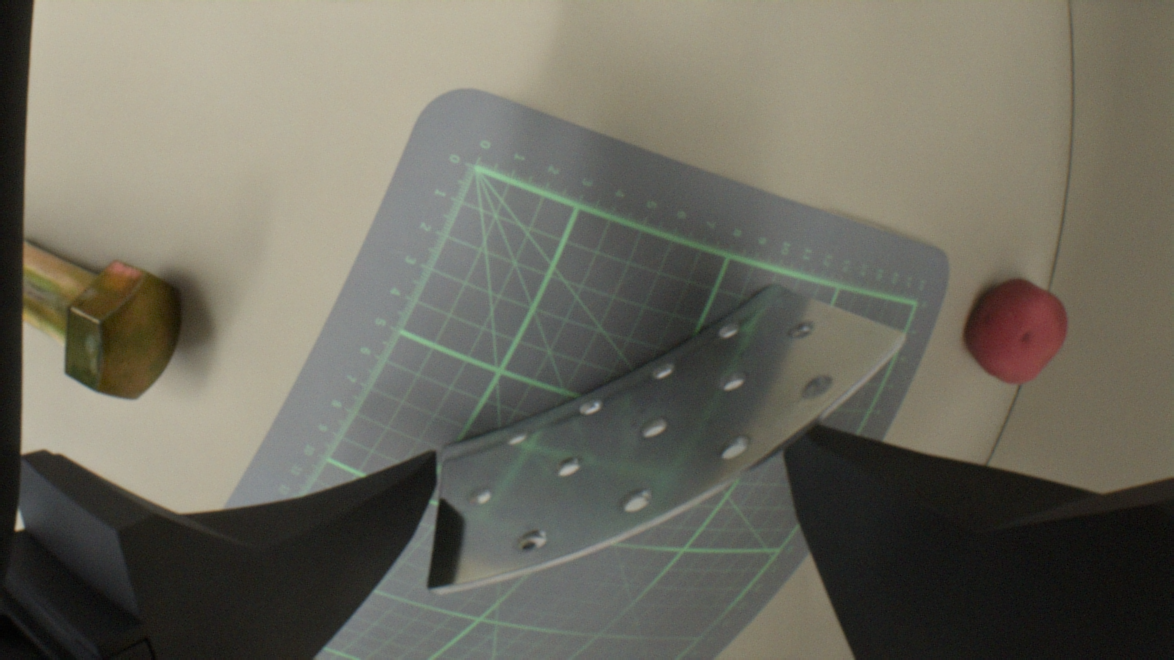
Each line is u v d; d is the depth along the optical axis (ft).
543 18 0.418
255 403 0.381
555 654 0.166
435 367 0.348
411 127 0.424
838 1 0.326
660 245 0.326
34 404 0.431
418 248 0.385
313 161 0.439
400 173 0.409
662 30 0.383
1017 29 0.190
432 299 0.368
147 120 0.497
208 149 0.470
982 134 0.199
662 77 0.372
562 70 0.401
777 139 0.319
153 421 0.396
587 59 0.397
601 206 0.352
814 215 0.279
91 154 0.505
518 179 0.380
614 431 0.221
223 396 0.390
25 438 0.418
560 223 0.358
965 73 0.231
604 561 0.219
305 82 0.463
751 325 0.234
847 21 0.317
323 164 0.436
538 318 0.338
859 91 0.295
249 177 0.451
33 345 0.456
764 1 0.356
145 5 0.539
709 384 0.207
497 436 0.287
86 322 0.323
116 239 0.468
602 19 0.402
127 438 0.394
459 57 0.430
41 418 0.423
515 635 0.198
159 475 0.372
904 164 0.250
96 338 0.317
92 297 0.347
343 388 0.361
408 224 0.394
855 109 0.293
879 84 0.287
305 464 0.343
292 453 0.349
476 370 0.338
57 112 0.534
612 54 0.391
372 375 0.359
